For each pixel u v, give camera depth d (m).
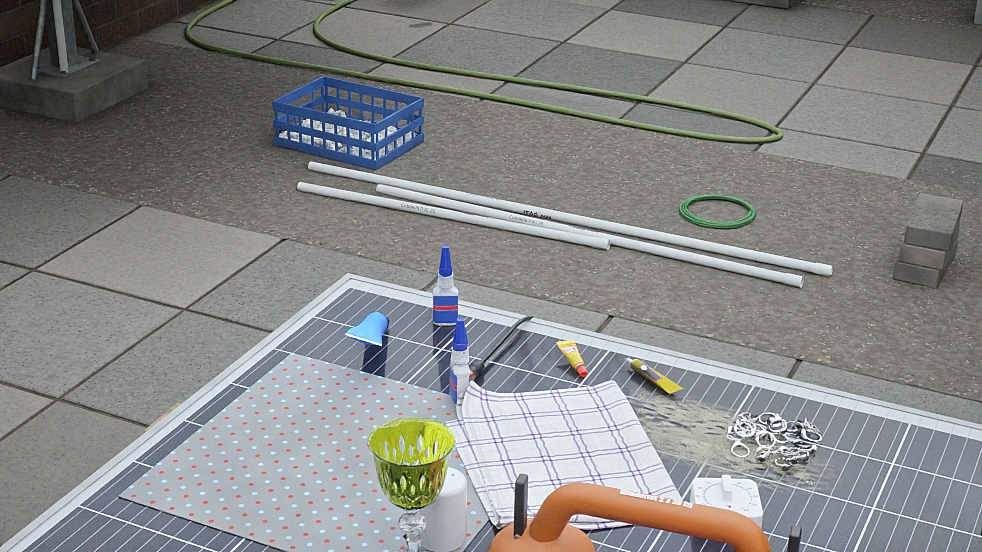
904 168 4.430
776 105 4.881
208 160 4.381
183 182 4.240
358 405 1.719
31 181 4.240
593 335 1.873
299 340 1.853
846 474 1.614
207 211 4.069
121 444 3.066
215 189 4.199
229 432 1.665
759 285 3.734
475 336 1.869
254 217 4.038
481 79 5.054
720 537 1.371
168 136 4.544
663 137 4.607
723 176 4.342
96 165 4.336
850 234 4.008
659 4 5.855
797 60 5.288
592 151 4.494
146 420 3.149
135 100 4.812
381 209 4.099
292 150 4.462
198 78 5.003
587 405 1.721
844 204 4.180
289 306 3.605
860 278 3.776
